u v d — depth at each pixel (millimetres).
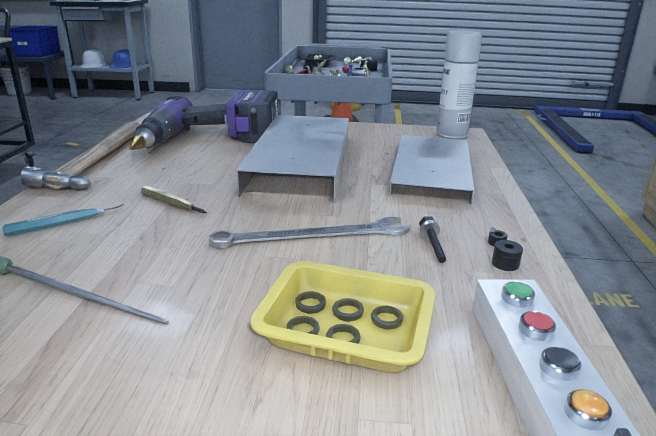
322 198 734
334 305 486
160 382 404
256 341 452
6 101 4770
